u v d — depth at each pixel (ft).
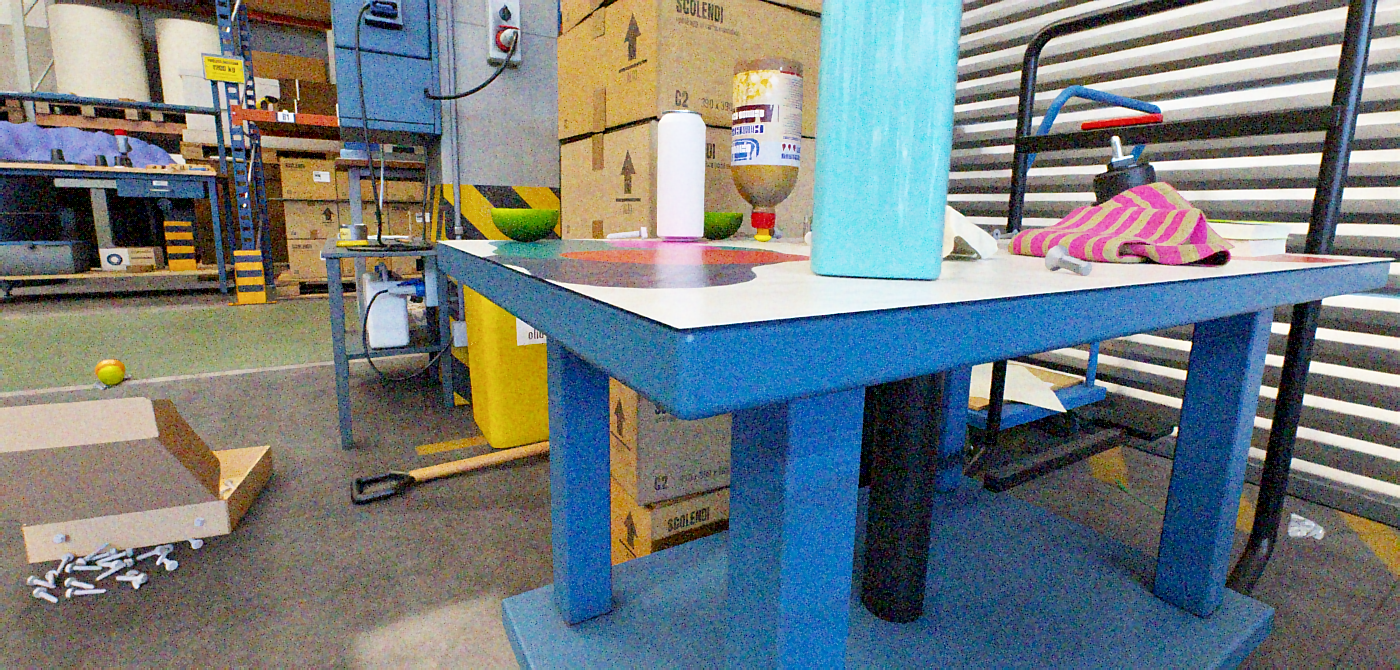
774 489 1.133
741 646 1.273
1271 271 1.664
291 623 3.176
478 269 1.613
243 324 11.059
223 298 14.056
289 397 6.913
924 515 2.396
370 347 6.932
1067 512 4.575
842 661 1.263
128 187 13.198
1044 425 6.510
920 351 0.882
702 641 2.331
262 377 7.689
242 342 9.615
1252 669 3.001
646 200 2.931
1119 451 5.811
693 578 2.738
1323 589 3.673
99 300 13.412
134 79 21.681
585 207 3.610
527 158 6.725
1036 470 3.000
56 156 12.722
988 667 2.223
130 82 21.538
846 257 1.171
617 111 3.160
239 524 4.146
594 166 3.444
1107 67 6.020
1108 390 6.145
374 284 6.703
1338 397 4.731
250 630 3.117
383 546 3.919
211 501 3.949
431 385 7.514
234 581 3.519
